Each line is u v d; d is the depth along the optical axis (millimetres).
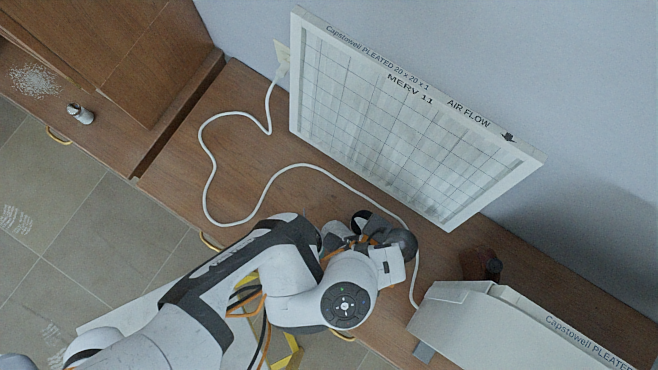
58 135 2226
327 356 2018
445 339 783
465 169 958
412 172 1130
